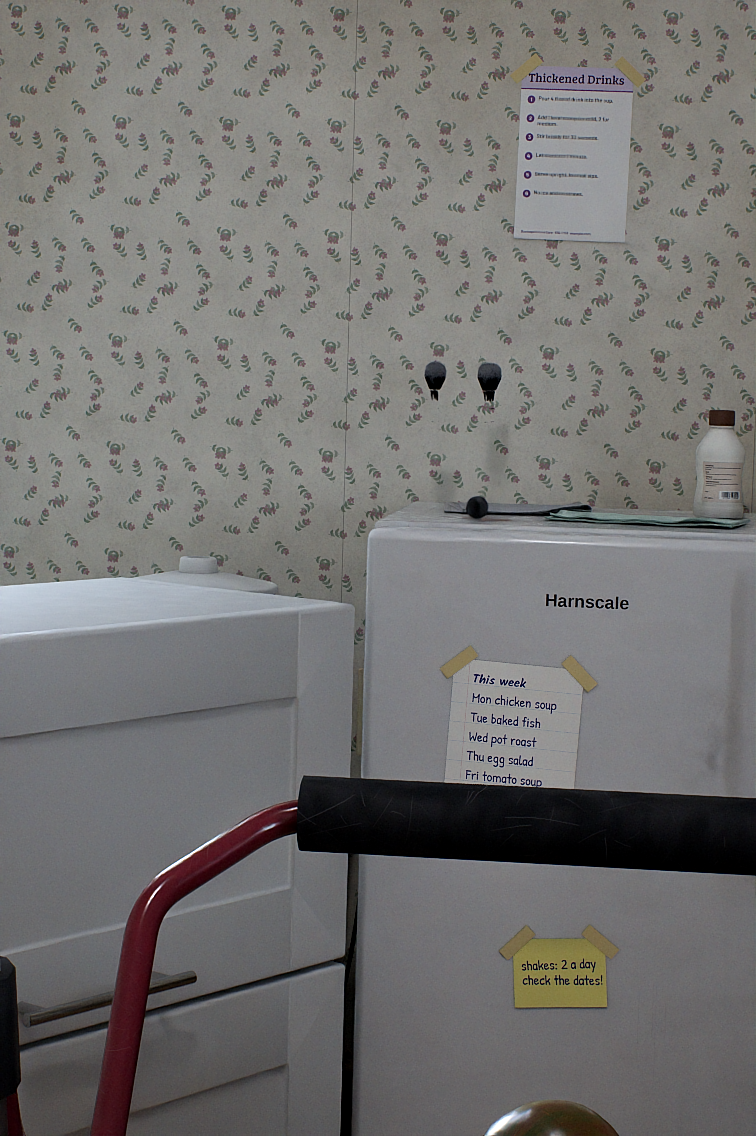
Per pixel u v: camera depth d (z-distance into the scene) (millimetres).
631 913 2573
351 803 1345
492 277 3030
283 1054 2463
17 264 3107
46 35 3076
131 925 1297
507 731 2572
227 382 3085
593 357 3023
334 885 2506
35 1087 2195
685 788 2554
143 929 1294
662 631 2542
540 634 2559
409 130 3028
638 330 3013
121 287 3092
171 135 3067
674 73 2980
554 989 2589
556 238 3014
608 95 2992
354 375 3063
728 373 3003
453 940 2600
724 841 1318
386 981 2613
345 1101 3136
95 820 2236
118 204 3083
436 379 2829
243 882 2404
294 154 3049
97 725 2228
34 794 2173
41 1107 2203
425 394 3054
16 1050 1037
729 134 2978
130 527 3118
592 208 3006
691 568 2533
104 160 3080
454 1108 2616
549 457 3041
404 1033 2616
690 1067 2579
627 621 2546
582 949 2582
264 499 3092
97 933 2242
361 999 2620
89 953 2235
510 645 2564
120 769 2256
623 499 3034
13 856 2159
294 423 3079
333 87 3035
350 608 2490
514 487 3050
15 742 2150
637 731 2555
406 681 2582
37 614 2317
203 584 2844
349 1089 3134
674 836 1321
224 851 1334
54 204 3094
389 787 1351
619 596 2545
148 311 3090
